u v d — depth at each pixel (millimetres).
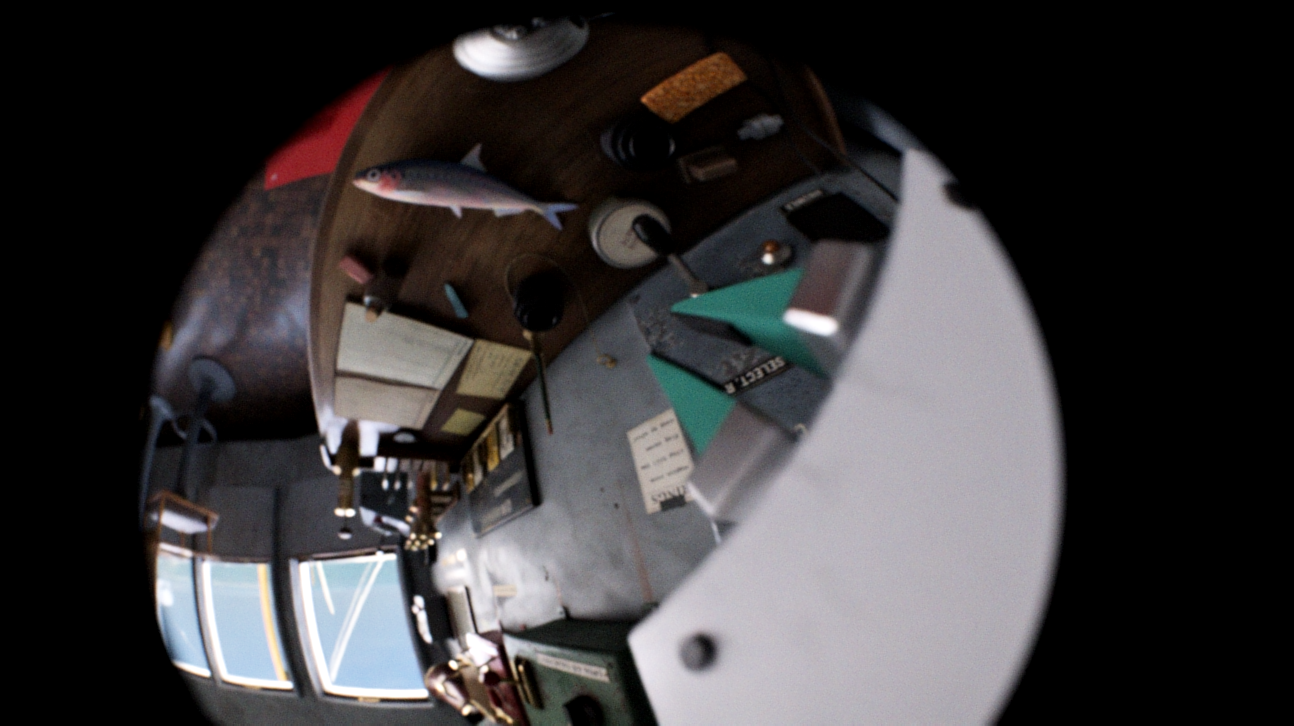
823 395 108
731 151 130
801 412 118
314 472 1189
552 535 457
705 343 157
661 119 90
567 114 92
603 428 382
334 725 667
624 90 66
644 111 92
